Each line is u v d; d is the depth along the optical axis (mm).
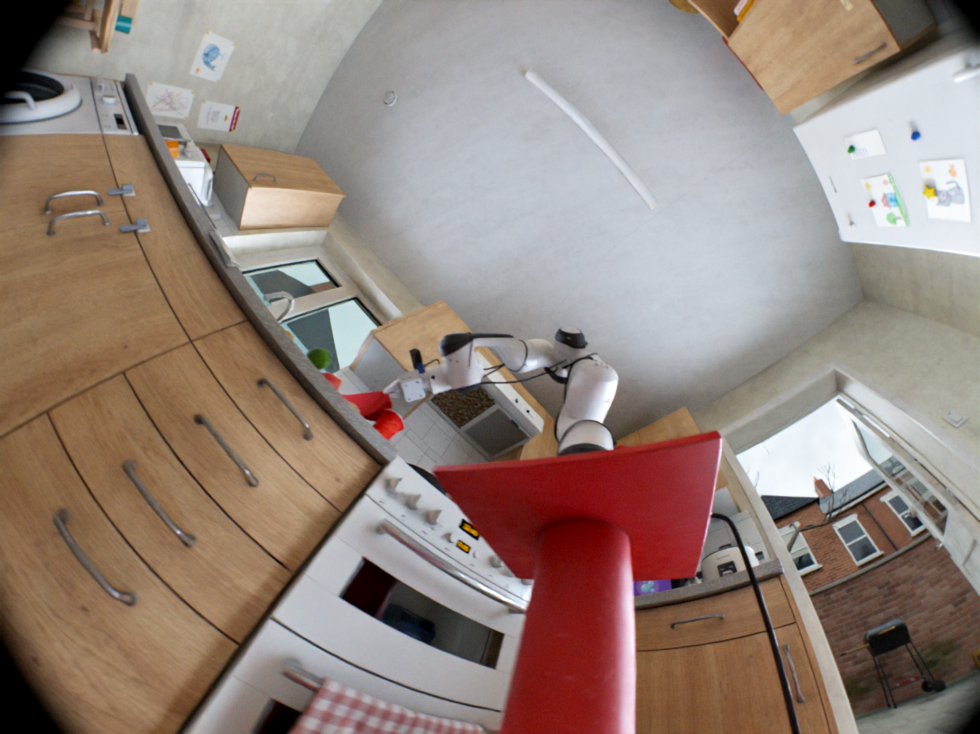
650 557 301
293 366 475
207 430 300
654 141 1128
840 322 1147
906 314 699
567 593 209
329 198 1387
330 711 157
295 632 244
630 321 1687
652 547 288
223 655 146
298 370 475
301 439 436
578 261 1594
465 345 680
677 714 320
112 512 126
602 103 1091
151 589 125
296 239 1388
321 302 1426
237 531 266
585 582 215
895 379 659
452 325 1591
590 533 266
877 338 844
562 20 852
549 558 258
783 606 367
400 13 915
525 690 139
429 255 1813
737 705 255
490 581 533
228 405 348
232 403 356
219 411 330
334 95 1294
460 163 1451
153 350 258
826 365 1093
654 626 579
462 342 674
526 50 1001
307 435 441
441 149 1424
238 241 997
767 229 1146
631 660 155
